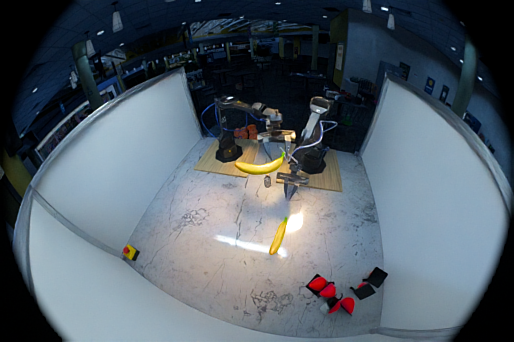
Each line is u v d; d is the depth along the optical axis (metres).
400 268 0.352
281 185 0.871
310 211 0.738
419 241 0.303
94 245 0.391
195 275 0.543
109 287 0.199
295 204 0.776
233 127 3.079
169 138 0.932
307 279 0.511
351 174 0.887
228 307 0.448
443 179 0.240
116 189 0.573
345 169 0.922
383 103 0.652
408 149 0.454
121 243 0.586
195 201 0.830
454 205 0.175
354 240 0.596
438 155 0.267
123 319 0.121
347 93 2.438
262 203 0.796
